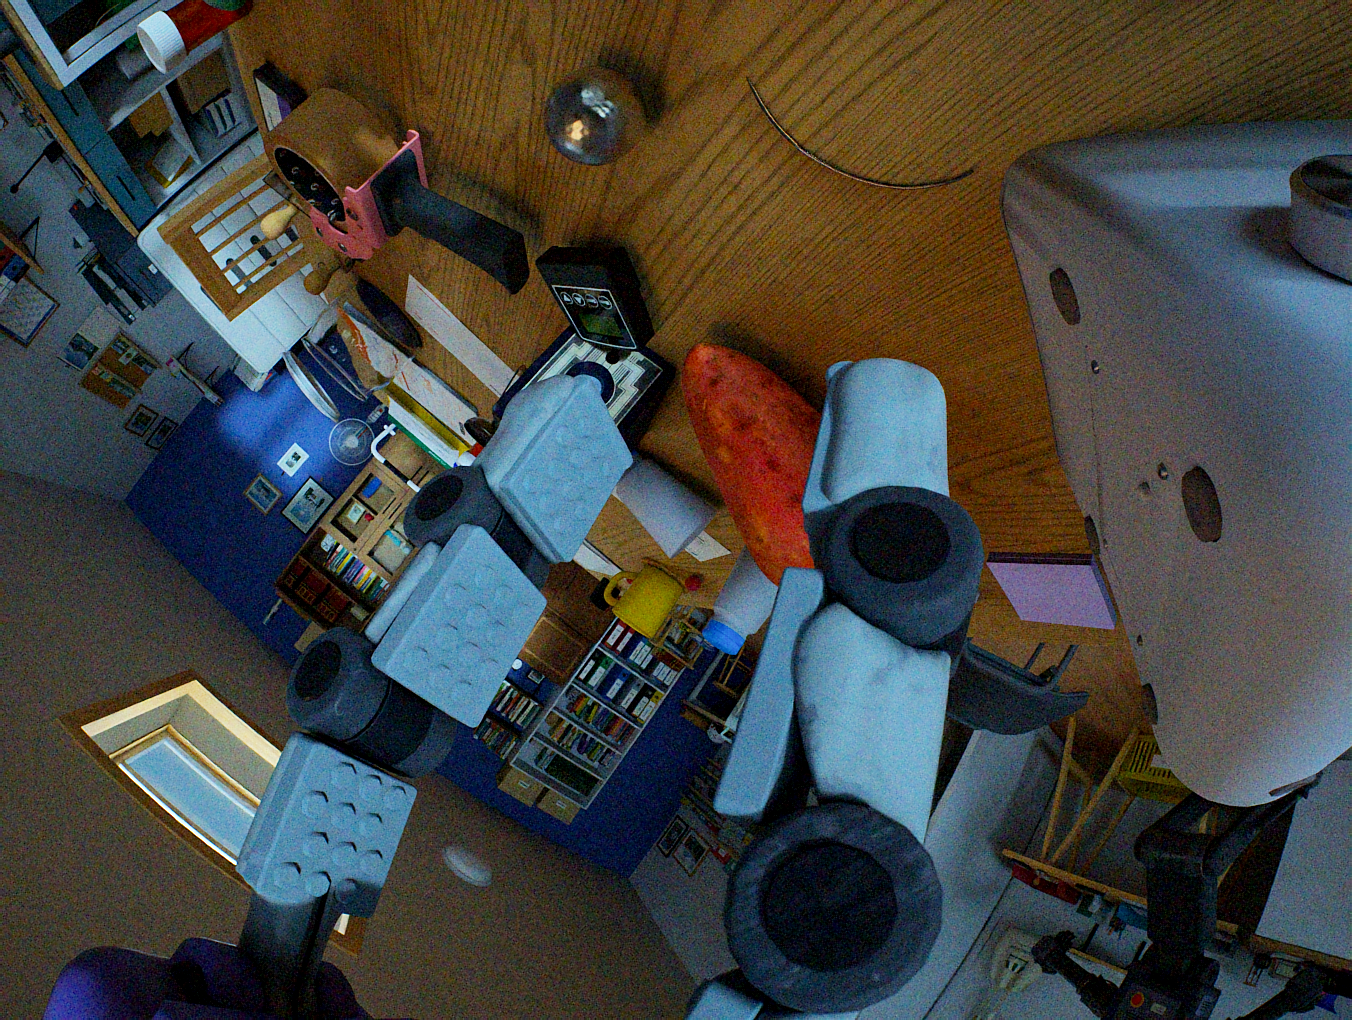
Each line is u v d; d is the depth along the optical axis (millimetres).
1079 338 117
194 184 1394
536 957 2307
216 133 1661
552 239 310
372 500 4170
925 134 140
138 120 1225
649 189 233
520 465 65
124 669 1827
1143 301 76
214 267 845
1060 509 234
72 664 1475
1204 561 71
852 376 53
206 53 1224
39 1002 359
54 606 1608
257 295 1012
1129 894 1190
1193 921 709
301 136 243
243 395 3837
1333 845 626
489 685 62
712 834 3909
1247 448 52
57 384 1999
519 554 70
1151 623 113
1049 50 93
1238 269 54
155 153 1568
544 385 74
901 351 227
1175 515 83
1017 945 1668
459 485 64
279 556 3835
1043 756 2162
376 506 4177
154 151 1576
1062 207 104
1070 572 252
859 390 51
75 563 2037
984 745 1993
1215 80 65
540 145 243
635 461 496
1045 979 1473
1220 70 62
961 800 1916
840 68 137
